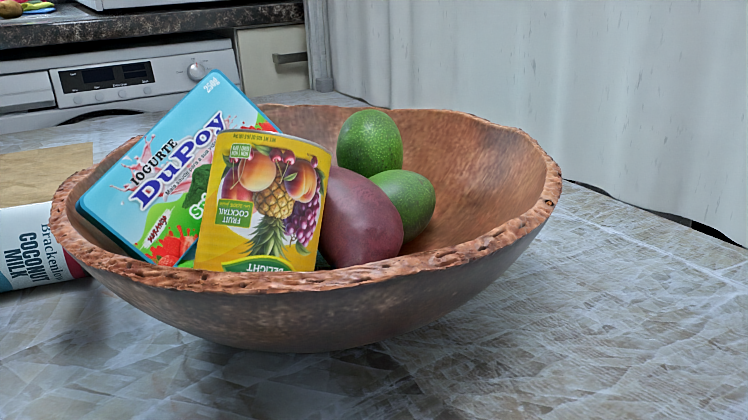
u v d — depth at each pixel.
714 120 0.576
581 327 0.455
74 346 0.458
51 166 0.866
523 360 0.422
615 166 0.675
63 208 0.402
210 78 0.464
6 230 0.504
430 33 0.941
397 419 0.373
